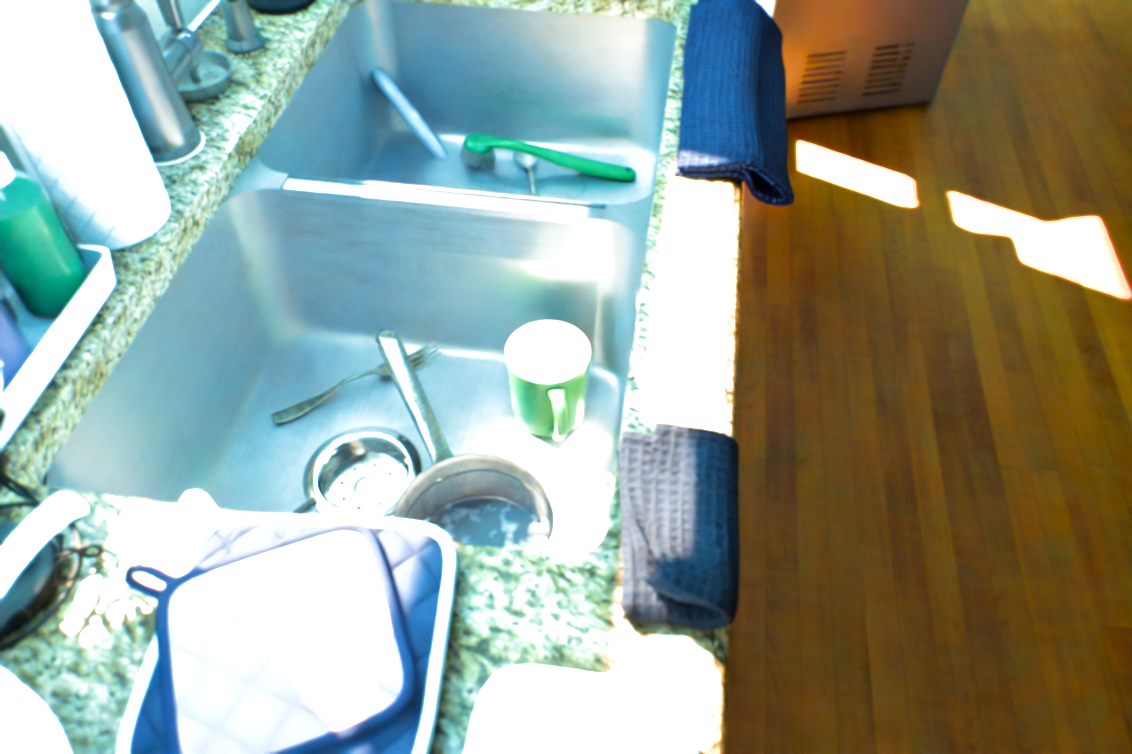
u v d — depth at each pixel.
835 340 1.948
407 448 0.906
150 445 0.779
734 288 0.736
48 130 0.667
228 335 0.896
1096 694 1.426
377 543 0.540
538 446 0.909
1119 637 1.491
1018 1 3.001
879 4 2.293
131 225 0.751
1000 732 1.386
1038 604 1.530
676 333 0.695
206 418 0.868
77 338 0.681
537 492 0.808
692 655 0.520
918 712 1.407
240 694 0.478
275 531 0.555
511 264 0.898
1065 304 2.024
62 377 0.664
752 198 2.283
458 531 0.836
